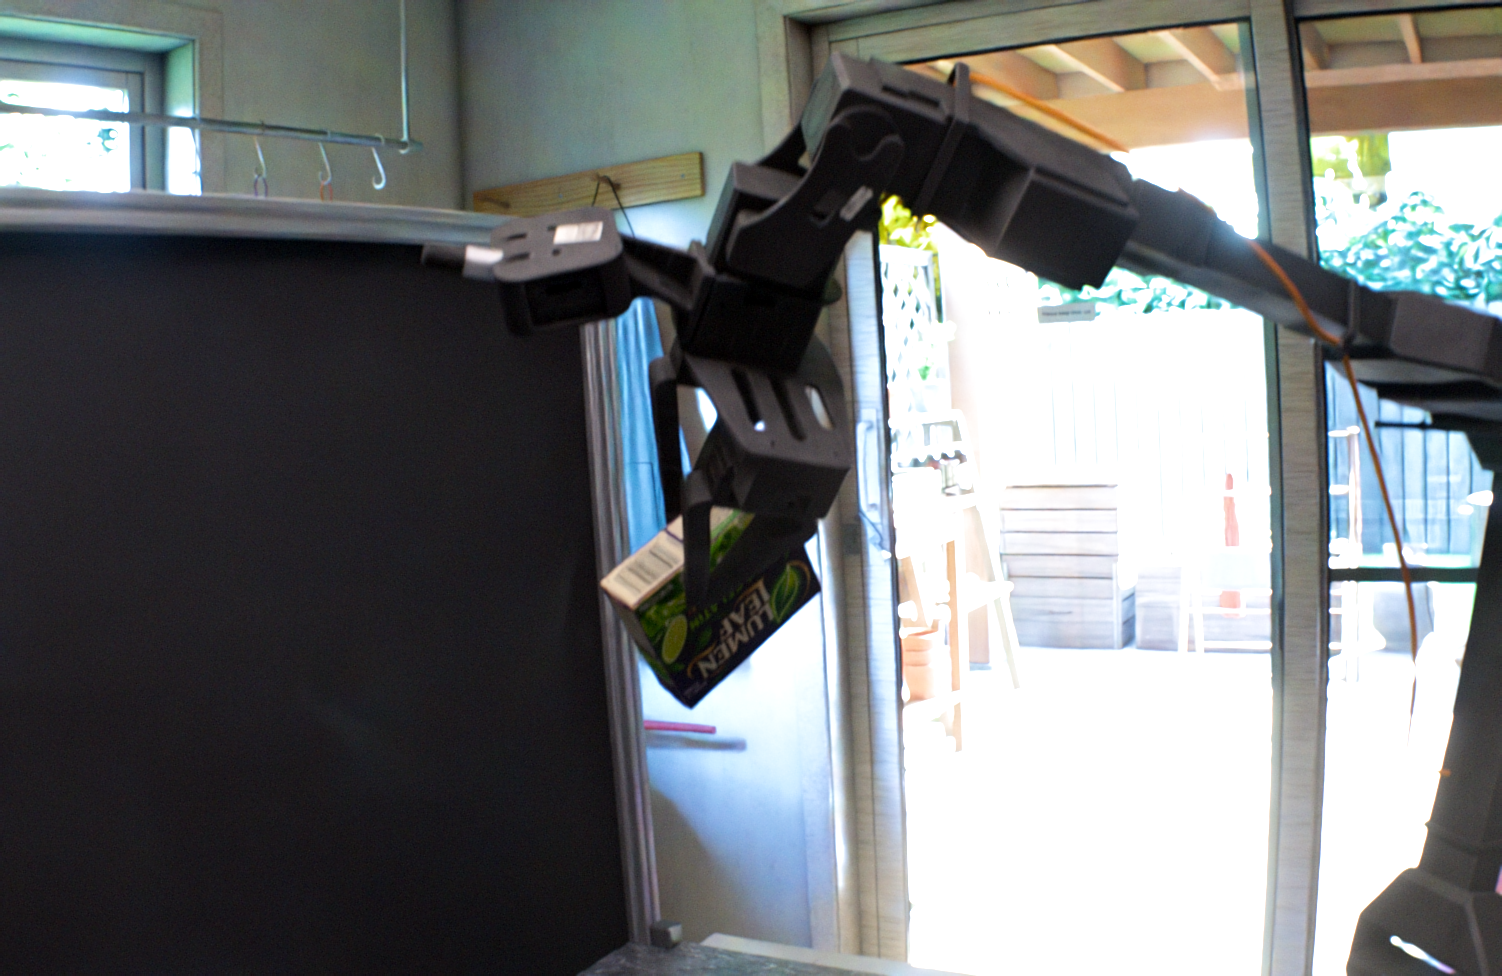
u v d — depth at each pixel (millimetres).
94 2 2086
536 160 2846
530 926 946
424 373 858
